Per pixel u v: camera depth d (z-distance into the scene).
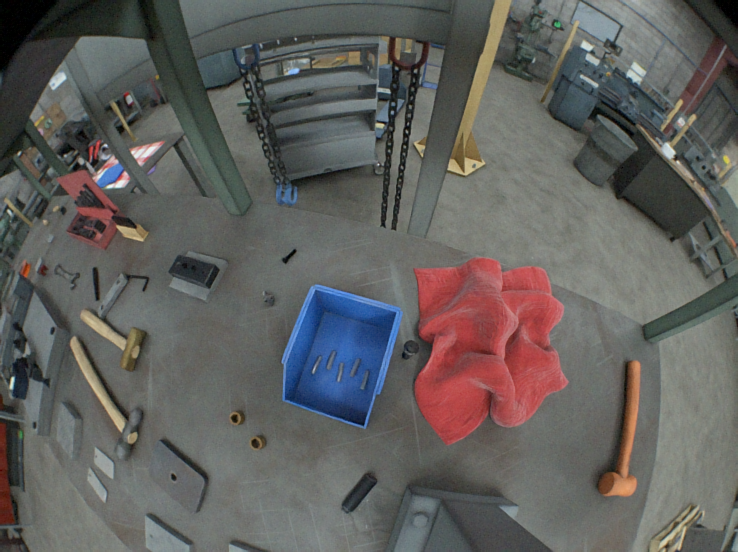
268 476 0.279
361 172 1.714
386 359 0.272
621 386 0.347
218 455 0.281
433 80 2.619
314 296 0.300
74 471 0.196
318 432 0.308
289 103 1.229
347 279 0.387
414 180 1.712
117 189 0.662
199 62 1.971
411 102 0.415
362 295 0.379
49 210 0.472
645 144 1.375
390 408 0.325
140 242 0.397
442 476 0.295
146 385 0.300
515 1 2.148
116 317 0.334
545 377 0.334
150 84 2.109
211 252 0.393
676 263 1.820
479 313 0.330
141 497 0.227
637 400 0.310
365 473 0.292
